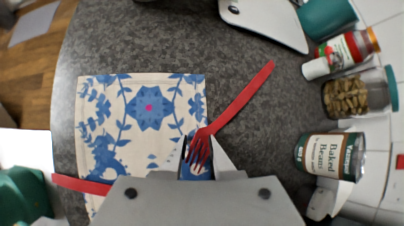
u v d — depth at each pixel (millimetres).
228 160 98
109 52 135
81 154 115
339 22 167
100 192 111
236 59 179
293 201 187
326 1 160
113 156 126
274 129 186
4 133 132
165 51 154
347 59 174
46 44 745
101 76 129
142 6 150
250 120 175
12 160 136
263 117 182
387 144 122
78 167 112
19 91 627
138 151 134
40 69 726
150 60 148
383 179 113
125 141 131
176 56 157
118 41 139
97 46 131
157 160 138
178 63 156
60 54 115
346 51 167
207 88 163
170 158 101
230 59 177
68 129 114
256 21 178
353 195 184
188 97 155
